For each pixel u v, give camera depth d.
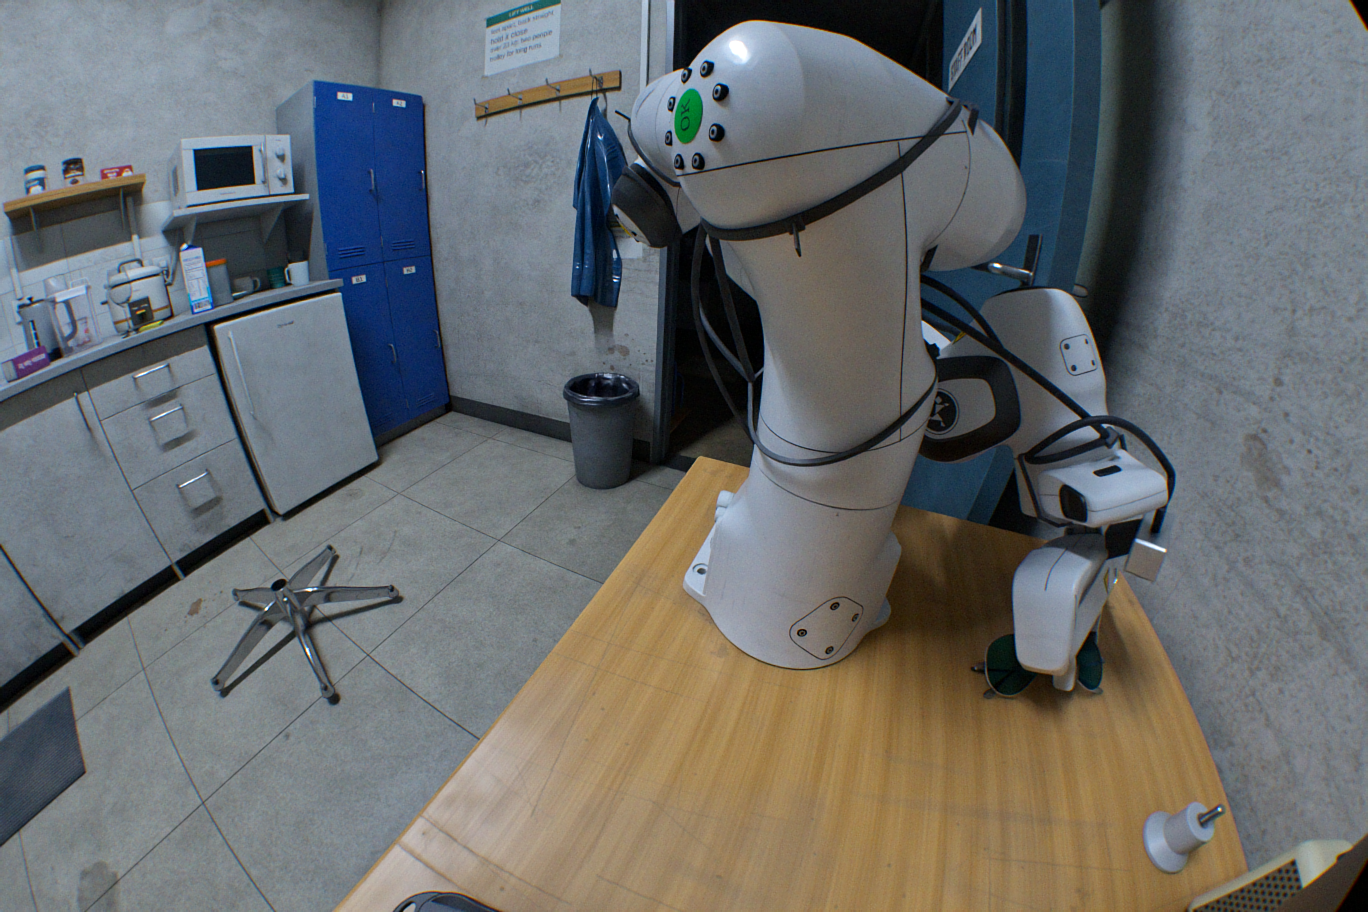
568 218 1.636
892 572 0.288
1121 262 0.395
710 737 0.241
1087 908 0.088
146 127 0.819
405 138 1.625
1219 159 0.169
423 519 1.547
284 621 1.030
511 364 2.106
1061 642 0.186
